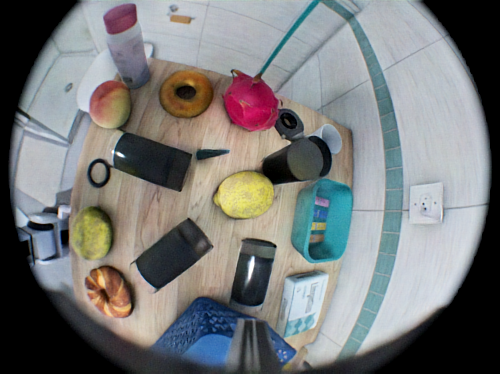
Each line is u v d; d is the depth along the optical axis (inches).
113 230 8.44
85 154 8.26
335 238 12.52
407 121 10.80
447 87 6.04
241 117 10.45
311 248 12.62
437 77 6.86
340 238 12.11
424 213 7.46
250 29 26.00
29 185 21.07
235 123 11.45
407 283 7.21
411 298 6.11
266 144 13.32
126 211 9.04
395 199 11.18
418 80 9.09
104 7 14.31
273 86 43.27
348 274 13.31
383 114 13.65
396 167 11.72
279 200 13.00
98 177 8.54
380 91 14.00
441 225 6.31
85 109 21.20
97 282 6.24
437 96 7.30
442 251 5.46
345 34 19.59
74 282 5.94
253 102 9.77
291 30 21.53
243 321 2.23
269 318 11.10
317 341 11.90
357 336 8.33
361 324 8.88
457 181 5.62
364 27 15.31
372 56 14.75
